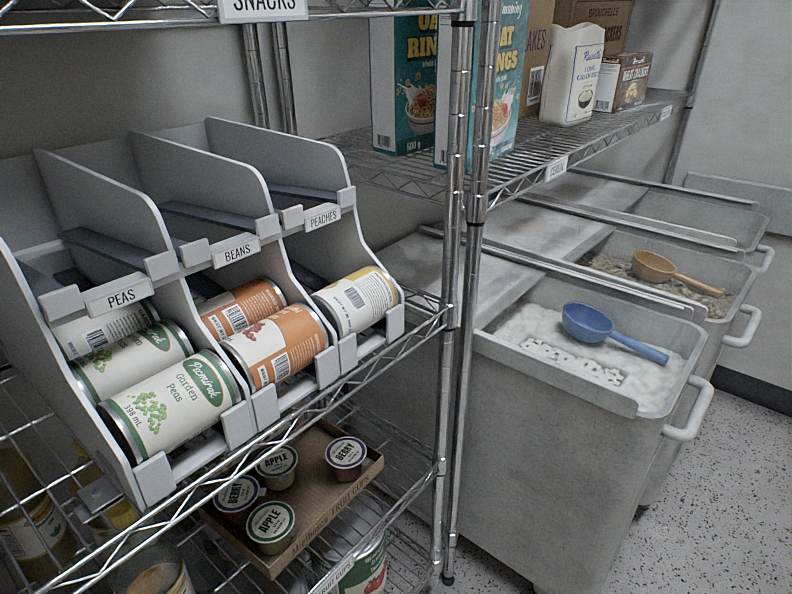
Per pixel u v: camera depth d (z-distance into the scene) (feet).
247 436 1.800
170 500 1.601
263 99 2.953
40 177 2.258
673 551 4.376
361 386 2.211
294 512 2.826
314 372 2.046
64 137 2.374
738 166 5.145
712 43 4.889
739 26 4.711
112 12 2.357
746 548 4.397
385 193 4.278
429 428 3.819
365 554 3.153
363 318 2.126
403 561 4.308
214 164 2.064
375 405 4.158
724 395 6.069
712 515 4.676
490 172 5.506
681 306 3.334
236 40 2.854
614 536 3.167
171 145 2.234
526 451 3.259
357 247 2.333
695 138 5.291
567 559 3.449
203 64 2.757
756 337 5.666
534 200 5.052
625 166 5.850
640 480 2.927
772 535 4.502
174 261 1.647
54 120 2.322
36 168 2.236
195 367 1.672
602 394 2.672
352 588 3.269
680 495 4.864
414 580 4.168
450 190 2.293
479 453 3.568
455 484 3.521
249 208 2.024
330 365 2.029
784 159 4.883
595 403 2.723
